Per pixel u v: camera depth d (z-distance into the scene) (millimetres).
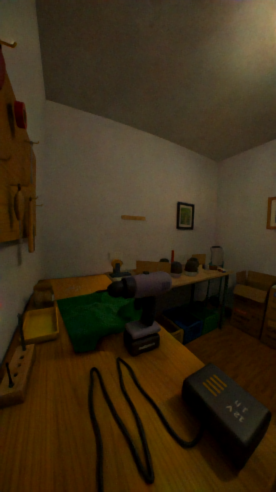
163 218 1818
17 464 147
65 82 980
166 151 1740
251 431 155
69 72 907
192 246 2106
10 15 324
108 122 1388
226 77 904
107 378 275
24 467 146
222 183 2157
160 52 784
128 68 888
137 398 237
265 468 144
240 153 1871
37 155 890
